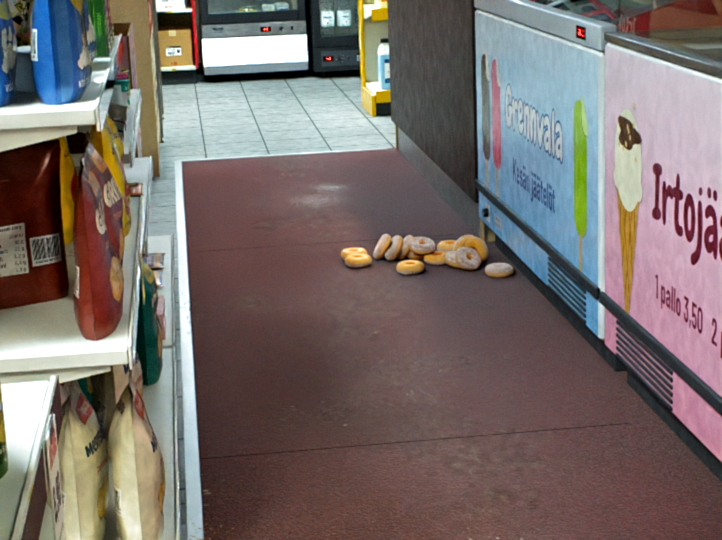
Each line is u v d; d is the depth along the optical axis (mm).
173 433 3045
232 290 4676
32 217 2566
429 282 4678
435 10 5668
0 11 2282
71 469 2422
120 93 4252
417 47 6150
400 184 6256
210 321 4343
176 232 5522
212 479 3162
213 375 3851
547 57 4014
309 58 10195
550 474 3117
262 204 5962
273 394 3686
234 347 4083
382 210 5760
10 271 2567
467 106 5168
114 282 2405
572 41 3770
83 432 2429
